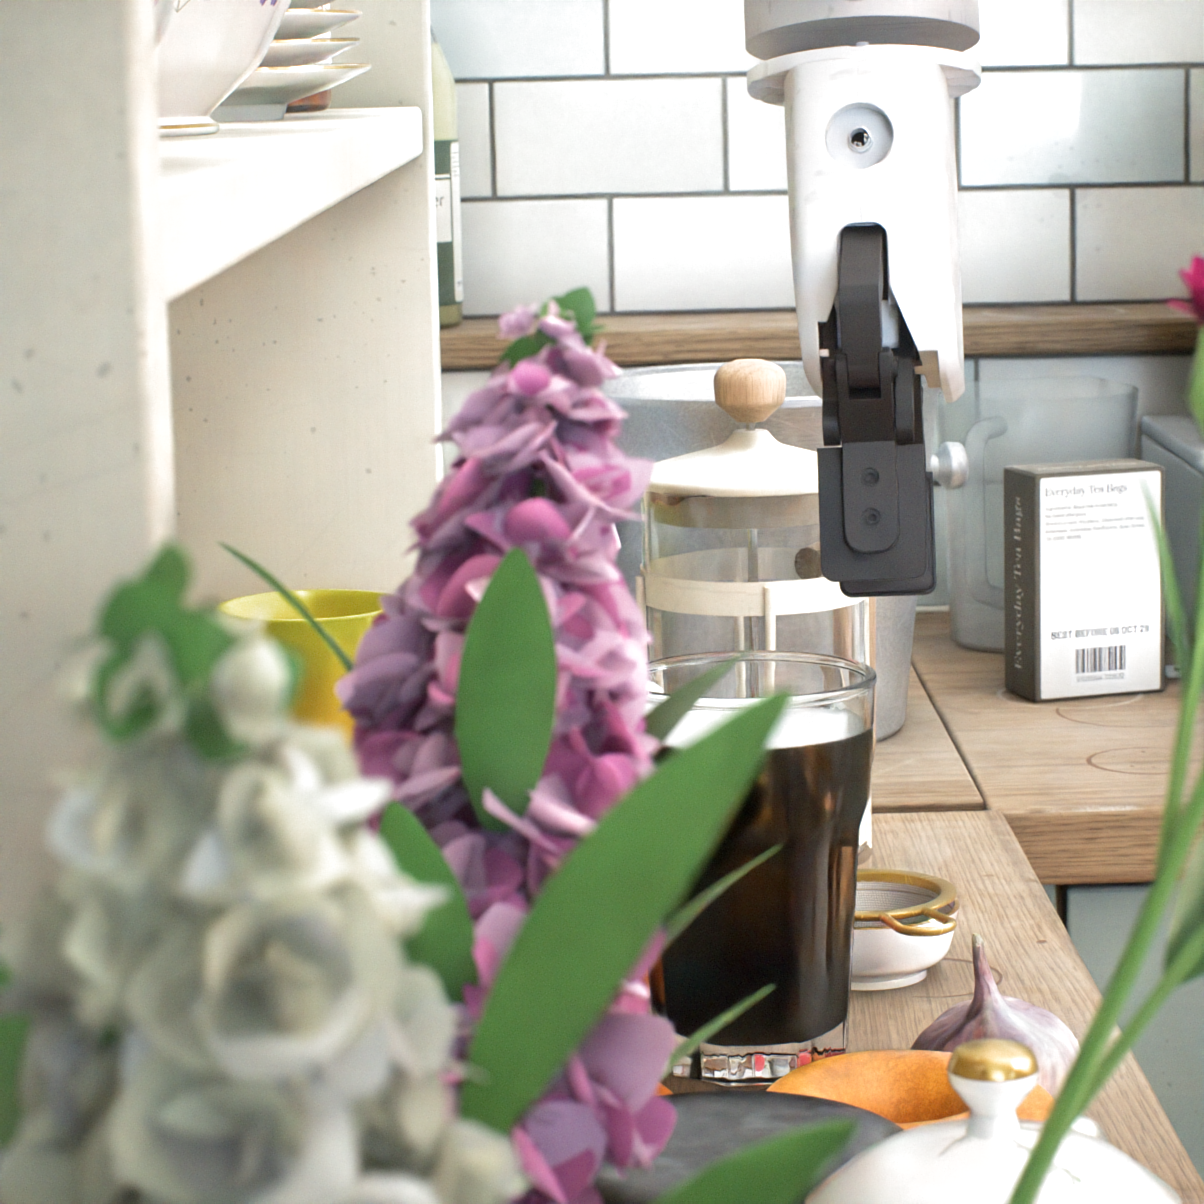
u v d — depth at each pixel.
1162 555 0.439
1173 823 0.426
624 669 0.518
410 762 0.501
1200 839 0.457
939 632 2.020
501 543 0.516
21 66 0.521
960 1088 0.682
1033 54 2.144
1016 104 2.149
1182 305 0.460
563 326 0.535
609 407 0.537
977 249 2.163
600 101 2.140
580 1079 0.489
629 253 2.156
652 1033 0.497
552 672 0.488
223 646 0.271
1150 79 2.149
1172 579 0.439
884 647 1.689
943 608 2.093
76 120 0.522
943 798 1.573
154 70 0.537
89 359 0.528
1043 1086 1.068
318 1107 0.277
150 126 0.531
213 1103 0.277
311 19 1.191
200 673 0.262
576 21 2.132
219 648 0.271
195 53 0.951
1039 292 2.168
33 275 0.526
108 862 0.267
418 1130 0.288
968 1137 0.687
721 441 1.633
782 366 1.812
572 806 0.502
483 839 0.494
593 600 0.524
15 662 0.536
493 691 0.487
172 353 1.480
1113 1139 1.076
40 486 0.531
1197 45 2.146
